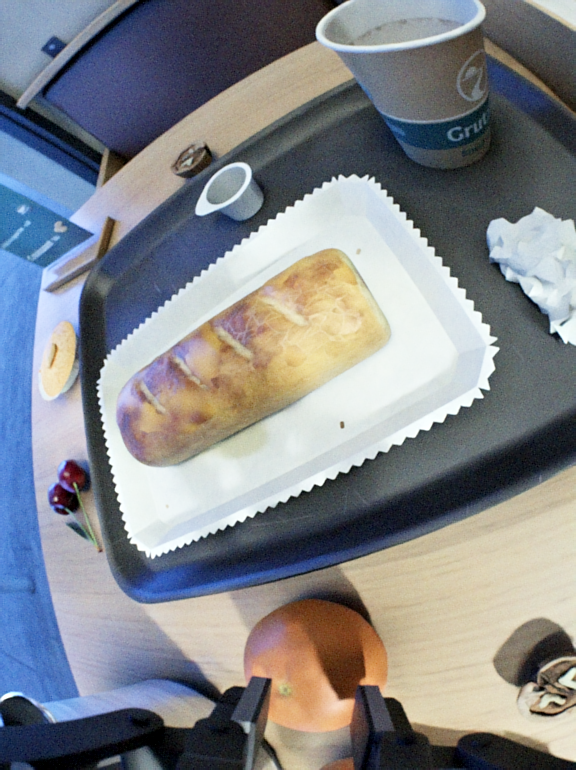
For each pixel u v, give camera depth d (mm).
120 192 348
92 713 127
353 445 168
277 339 161
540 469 123
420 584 151
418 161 185
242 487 198
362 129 211
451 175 177
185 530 198
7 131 528
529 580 129
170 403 181
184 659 199
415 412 157
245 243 212
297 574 159
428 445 160
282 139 235
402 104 138
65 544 276
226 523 181
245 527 194
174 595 188
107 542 221
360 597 162
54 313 357
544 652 115
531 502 137
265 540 187
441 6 109
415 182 187
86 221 372
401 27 134
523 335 148
